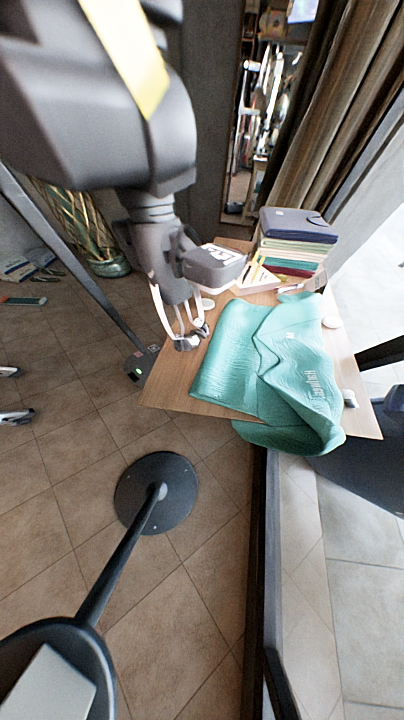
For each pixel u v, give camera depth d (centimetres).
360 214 78.9
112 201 134.7
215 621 57.7
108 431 87.9
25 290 143.4
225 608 59.4
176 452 85.1
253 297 46.4
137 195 11.4
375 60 48.1
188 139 9.2
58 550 63.8
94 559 63.3
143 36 6.1
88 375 104.6
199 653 54.1
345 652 56.3
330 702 51.2
